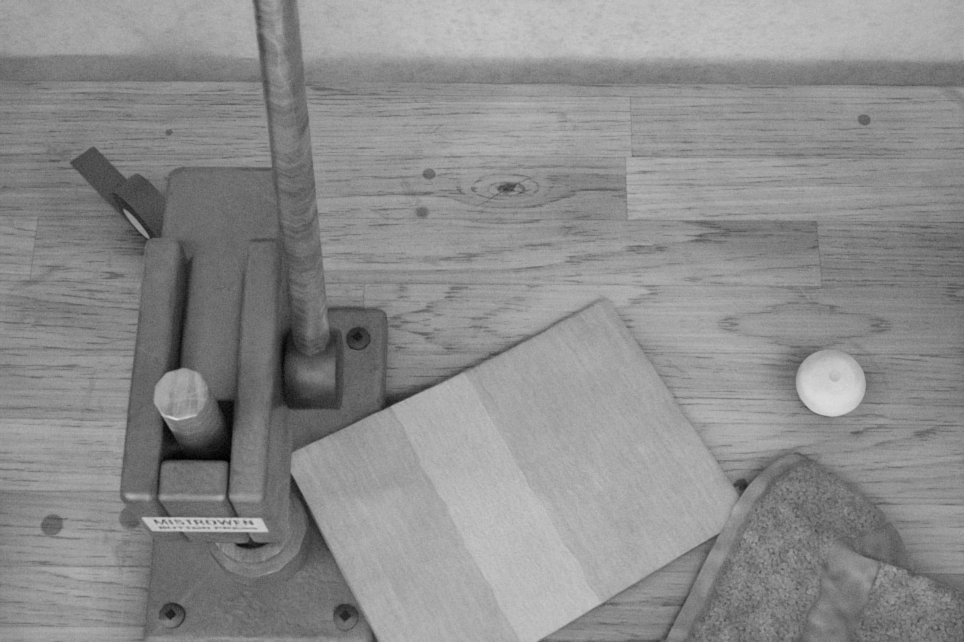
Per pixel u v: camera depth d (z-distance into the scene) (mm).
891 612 768
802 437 839
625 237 886
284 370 641
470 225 890
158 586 787
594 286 874
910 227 887
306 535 774
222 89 927
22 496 829
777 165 904
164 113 920
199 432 599
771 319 866
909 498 825
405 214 893
